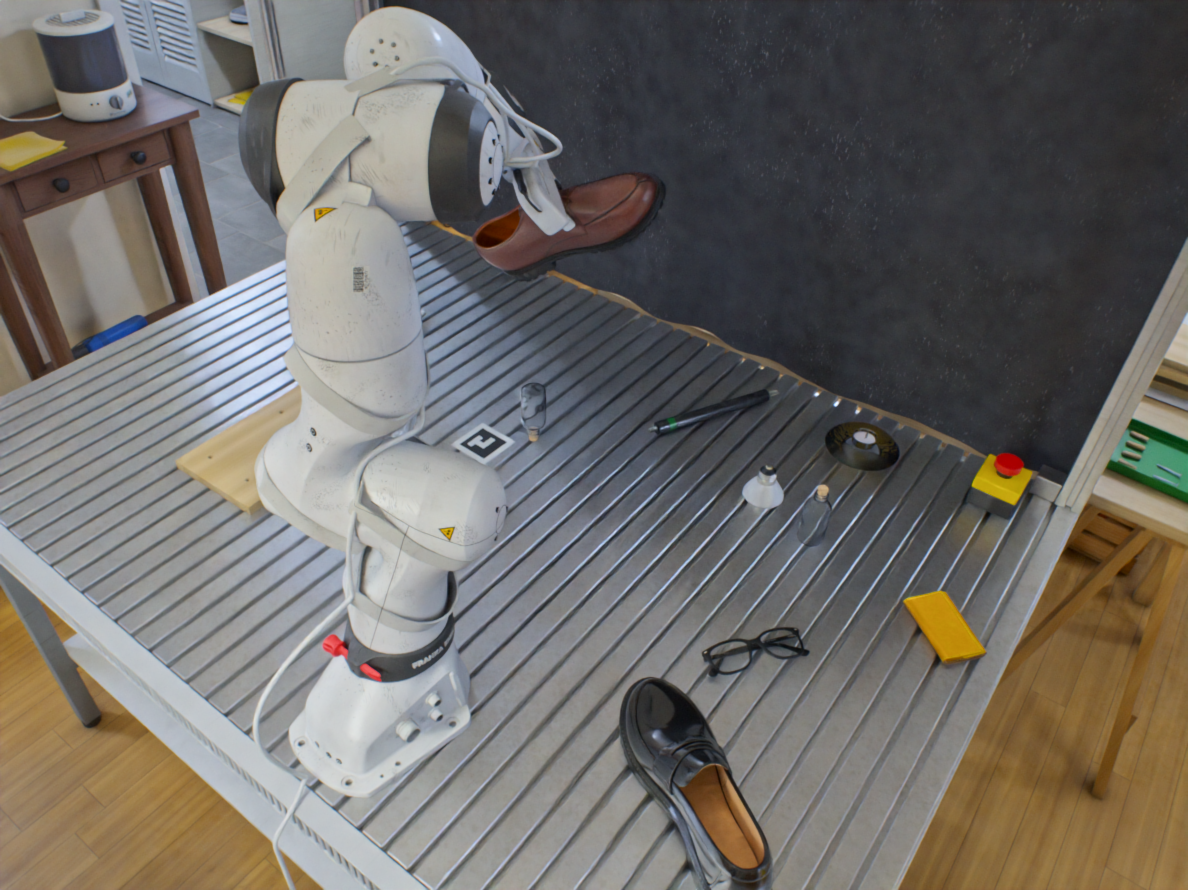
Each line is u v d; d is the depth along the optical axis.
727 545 1.345
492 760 1.071
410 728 1.031
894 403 1.585
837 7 1.303
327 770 1.043
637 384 1.632
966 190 1.328
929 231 1.390
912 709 1.159
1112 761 1.855
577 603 1.254
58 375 1.589
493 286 1.863
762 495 1.402
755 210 1.550
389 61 0.781
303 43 4.302
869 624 1.244
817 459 1.516
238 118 4.472
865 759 1.090
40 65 2.308
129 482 1.396
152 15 4.462
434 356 1.673
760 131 1.470
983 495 1.409
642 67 1.545
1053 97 1.191
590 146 1.693
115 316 2.771
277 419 1.497
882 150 1.360
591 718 1.132
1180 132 1.134
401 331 0.766
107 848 1.769
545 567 1.304
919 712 1.142
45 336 2.324
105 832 1.792
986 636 1.251
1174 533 1.466
